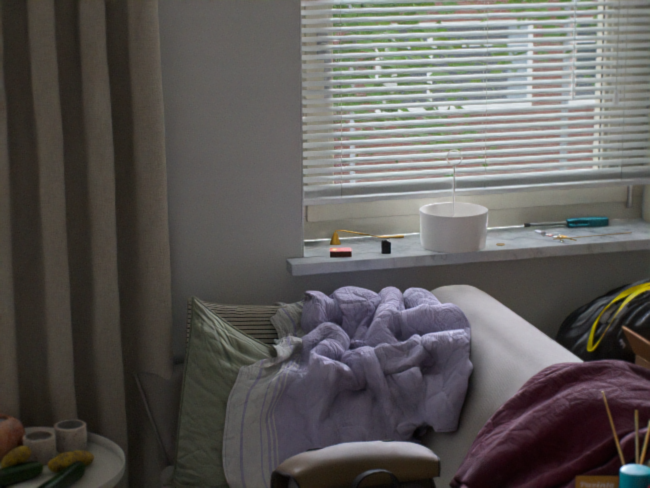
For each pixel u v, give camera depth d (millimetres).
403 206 3823
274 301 3629
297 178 3575
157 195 3381
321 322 3362
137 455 3581
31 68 3221
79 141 3355
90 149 3305
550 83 3757
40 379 3461
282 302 3635
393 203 3814
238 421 3155
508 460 2618
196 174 3509
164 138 3375
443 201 3848
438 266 3720
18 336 3409
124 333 3527
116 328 3411
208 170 3514
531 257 3715
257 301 3618
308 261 3581
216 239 3556
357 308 3406
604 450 2542
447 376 3134
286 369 3196
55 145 3259
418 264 3641
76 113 3343
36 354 3451
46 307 3341
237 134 3513
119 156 3422
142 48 3290
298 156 3563
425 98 3677
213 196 3531
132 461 3597
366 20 3598
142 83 3310
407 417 3144
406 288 3711
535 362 2989
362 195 3706
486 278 3761
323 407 3131
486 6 3675
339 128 3637
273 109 3522
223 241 3562
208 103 3478
